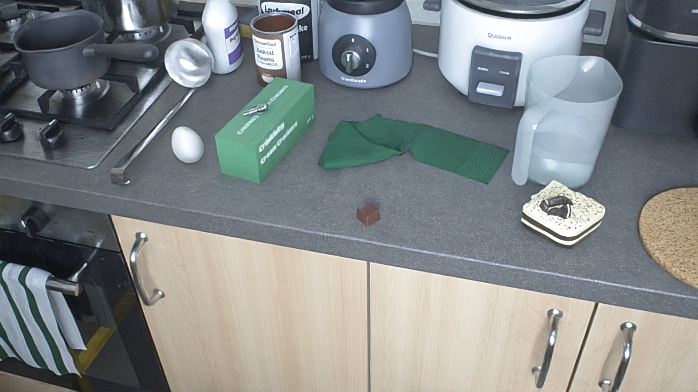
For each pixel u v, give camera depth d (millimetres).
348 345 1051
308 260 948
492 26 954
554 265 808
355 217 881
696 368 881
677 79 902
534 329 915
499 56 965
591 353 916
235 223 891
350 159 954
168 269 1050
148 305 1061
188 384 1266
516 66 965
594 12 1018
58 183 949
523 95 1014
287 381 1165
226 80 1153
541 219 814
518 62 960
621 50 932
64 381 1404
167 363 1237
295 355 1107
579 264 808
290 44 1073
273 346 1108
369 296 984
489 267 819
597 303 862
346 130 997
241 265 995
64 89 1056
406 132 1018
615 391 884
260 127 928
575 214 813
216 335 1133
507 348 955
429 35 1260
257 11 1276
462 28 990
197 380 1247
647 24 883
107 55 1010
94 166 971
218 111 1080
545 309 885
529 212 824
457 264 830
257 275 1000
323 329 1041
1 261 1093
